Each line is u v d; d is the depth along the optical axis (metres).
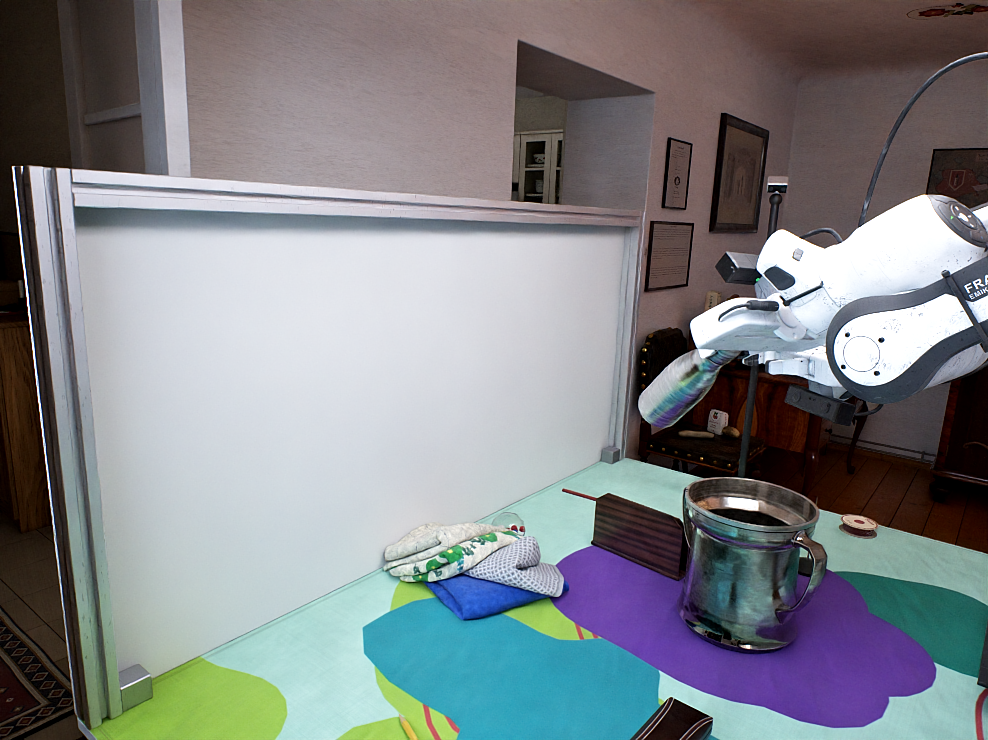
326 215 0.991
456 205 1.201
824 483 4.039
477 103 2.058
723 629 1.048
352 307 1.106
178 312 0.883
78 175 0.731
